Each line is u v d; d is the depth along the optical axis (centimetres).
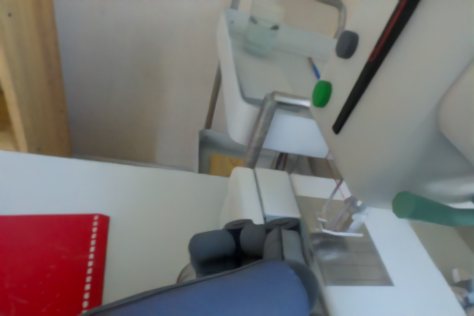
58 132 89.8
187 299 6.2
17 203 27.1
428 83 12.1
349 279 21.8
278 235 10.3
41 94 74.9
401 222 28.6
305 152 42.7
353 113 16.3
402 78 13.3
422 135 12.8
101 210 29.1
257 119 36.4
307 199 26.9
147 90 97.4
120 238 27.6
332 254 23.1
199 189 34.9
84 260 24.9
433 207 12.5
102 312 5.8
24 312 21.1
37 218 26.3
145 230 28.9
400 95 13.2
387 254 24.9
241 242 12.1
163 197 32.5
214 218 32.5
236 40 69.0
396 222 28.3
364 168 14.9
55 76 82.3
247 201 24.6
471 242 44.8
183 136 111.3
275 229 11.0
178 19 84.6
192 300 6.2
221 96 102.7
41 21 70.3
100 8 80.1
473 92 10.2
